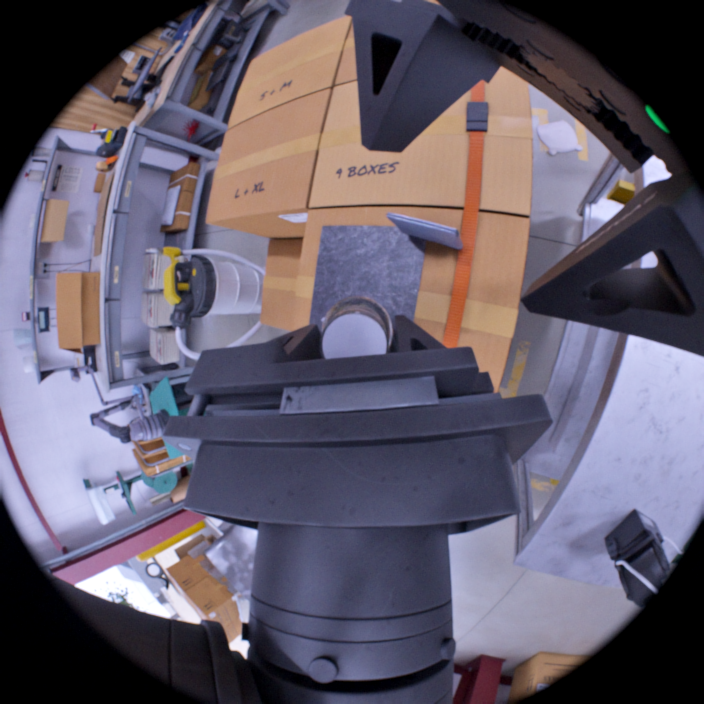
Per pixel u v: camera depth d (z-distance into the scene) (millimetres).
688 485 239
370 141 64
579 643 792
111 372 1364
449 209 416
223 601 1969
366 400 66
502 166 356
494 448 53
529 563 430
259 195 628
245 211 660
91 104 880
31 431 1172
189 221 1752
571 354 732
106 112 1037
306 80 509
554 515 403
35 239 898
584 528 368
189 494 56
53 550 1161
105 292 1228
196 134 1678
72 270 1249
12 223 769
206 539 2734
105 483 1855
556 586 941
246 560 920
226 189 697
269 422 63
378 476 54
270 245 1030
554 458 785
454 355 67
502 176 360
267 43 1431
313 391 70
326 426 60
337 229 526
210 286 1020
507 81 303
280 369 74
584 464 372
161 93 962
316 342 122
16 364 1040
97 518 1727
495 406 56
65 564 1126
